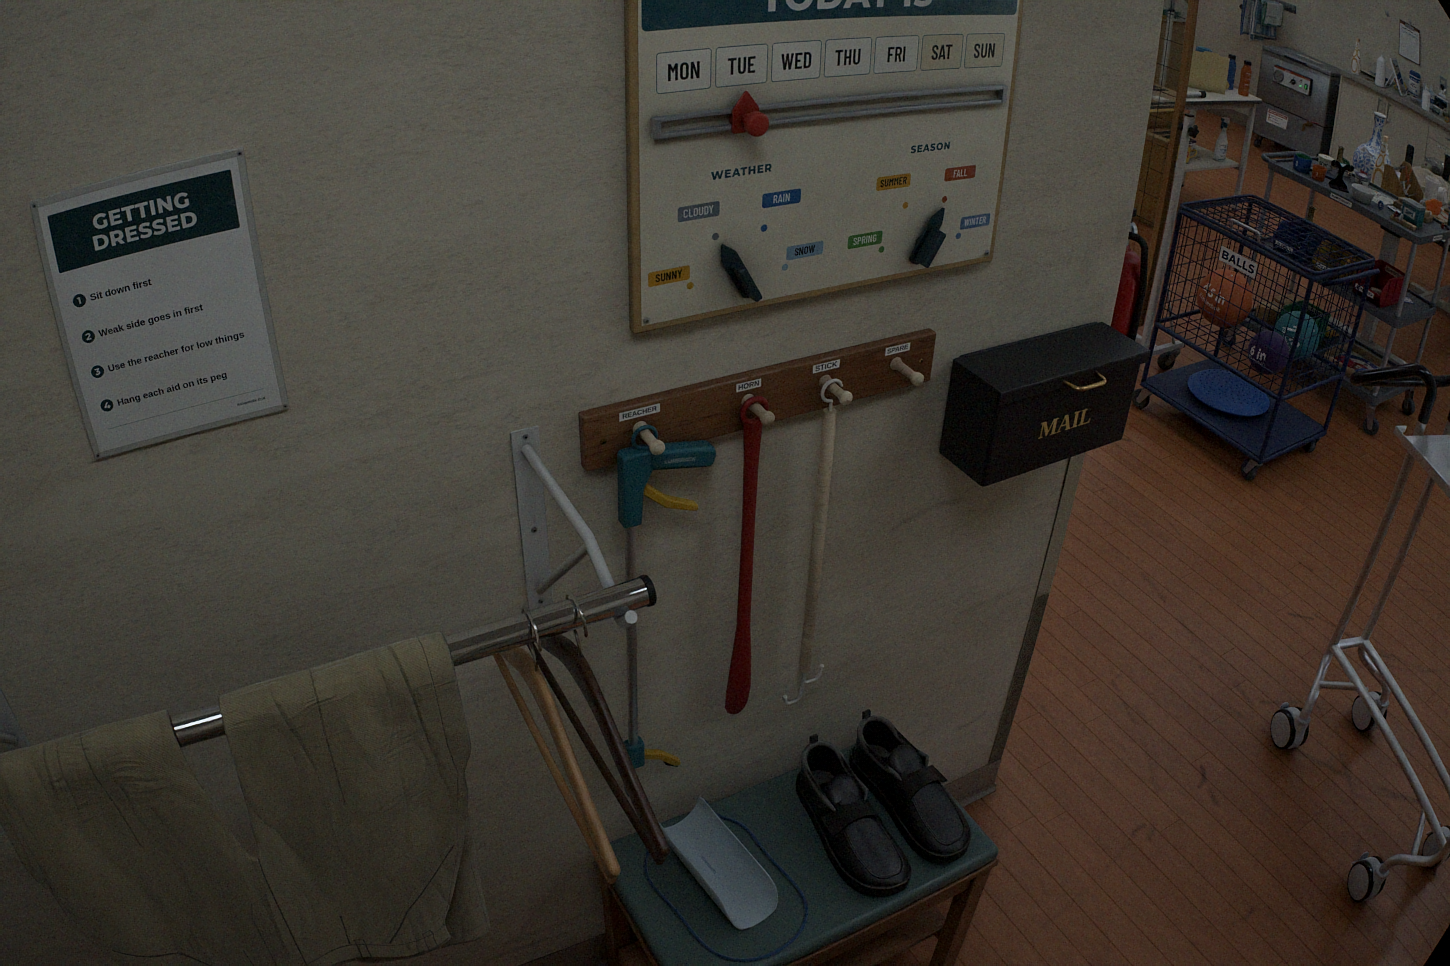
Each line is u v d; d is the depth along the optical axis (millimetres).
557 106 1083
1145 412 3794
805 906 1613
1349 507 3285
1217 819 2235
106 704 1180
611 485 1381
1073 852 2191
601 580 1117
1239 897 2041
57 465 1009
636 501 1356
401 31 965
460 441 1241
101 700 1174
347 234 1048
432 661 994
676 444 1357
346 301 1085
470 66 1017
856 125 1247
